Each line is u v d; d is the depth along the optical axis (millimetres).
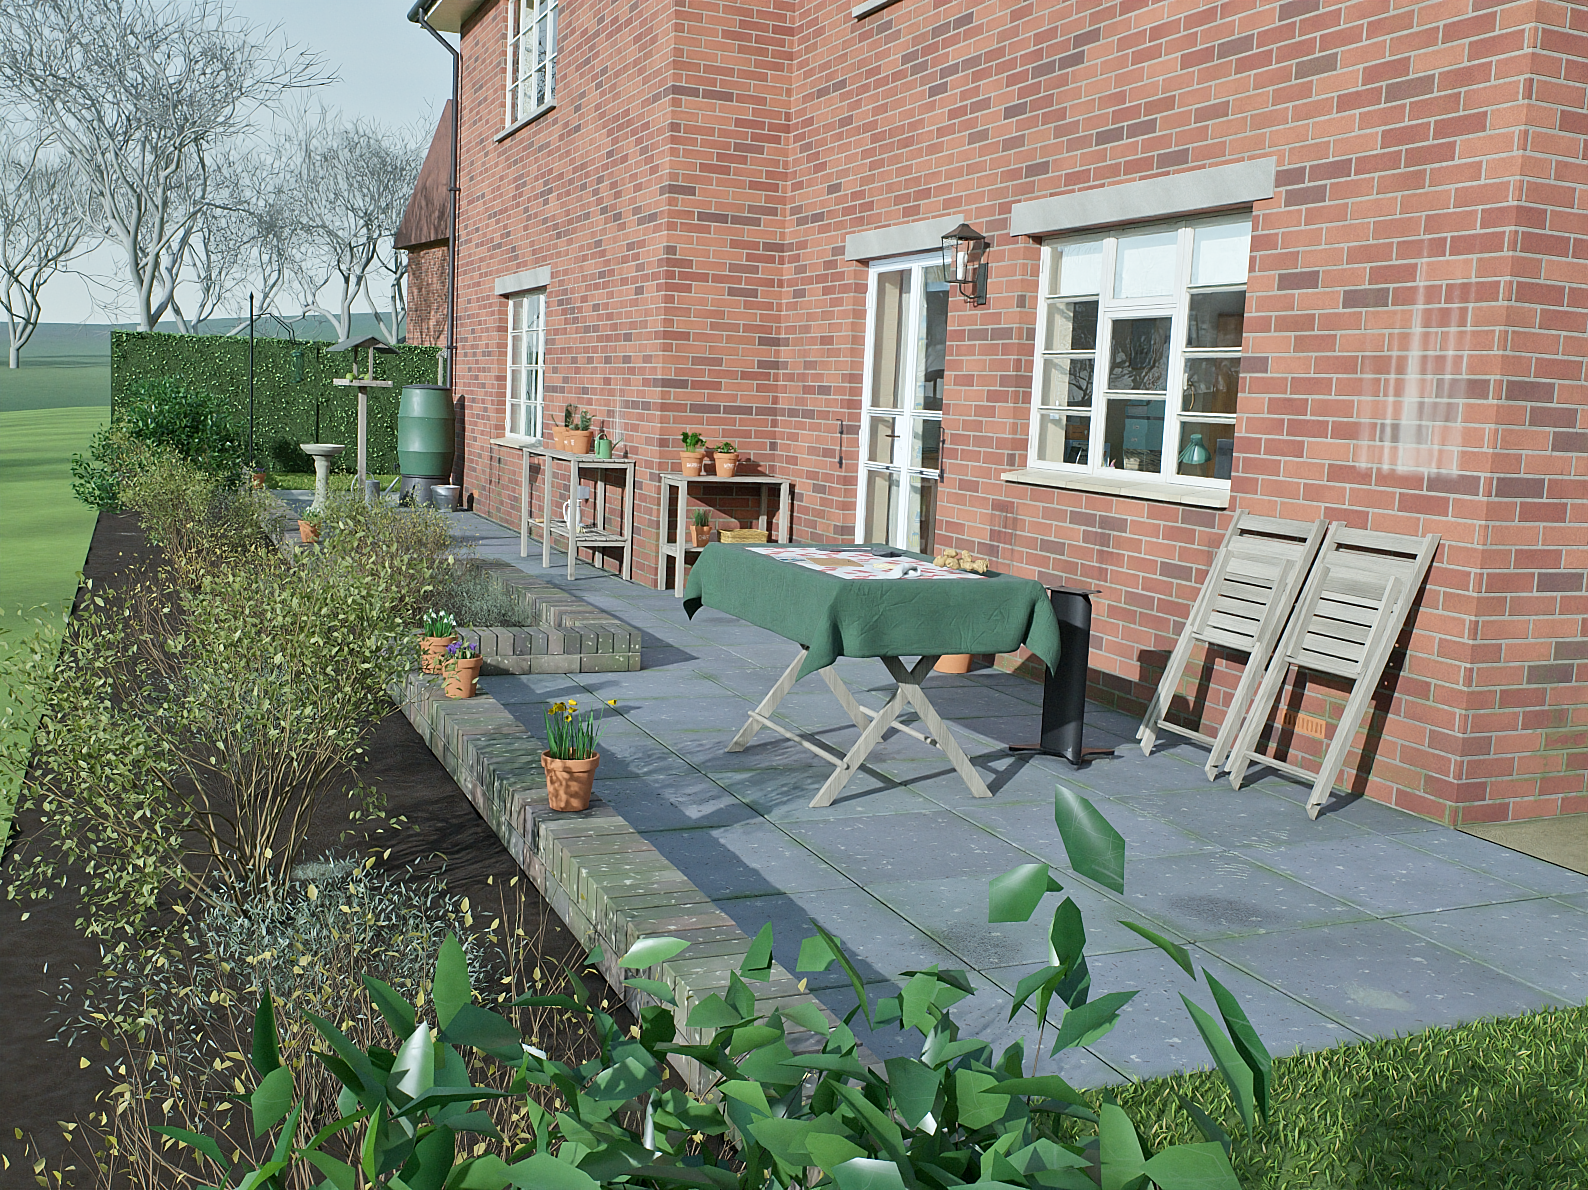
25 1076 2648
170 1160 2404
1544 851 4539
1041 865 583
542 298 12664
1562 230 4612
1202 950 3569
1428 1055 3021
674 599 9189
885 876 4017
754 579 4986
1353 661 5153
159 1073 2693
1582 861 4450
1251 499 5623
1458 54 4718
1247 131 5626
